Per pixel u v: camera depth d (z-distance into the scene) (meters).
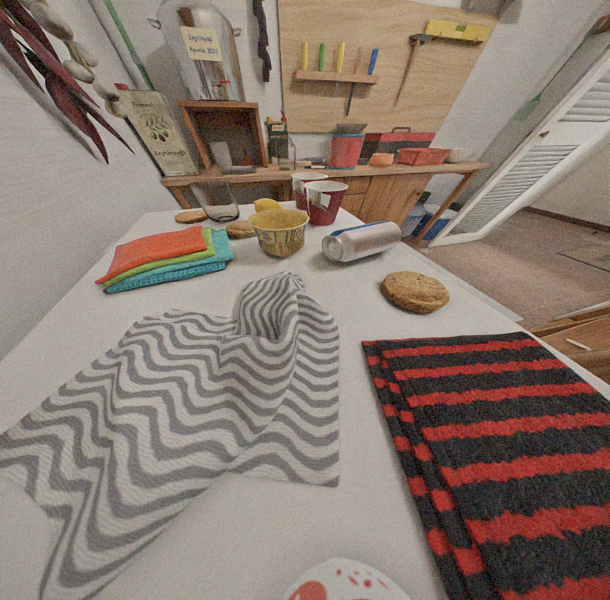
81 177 0.385
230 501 0.098
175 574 0.082
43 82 0.363
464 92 1.124
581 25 0.987
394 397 0.129
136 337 0.162
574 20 0.963
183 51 0.618
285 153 1.061
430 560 0.085
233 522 0.093
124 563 0.078
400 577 0.082
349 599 0.068
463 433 0.111
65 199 0.336
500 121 1.340
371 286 0.234
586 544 0.081
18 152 0.284
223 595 0.079
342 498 0.099
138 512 0.084
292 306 0.138
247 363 0.116
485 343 0.155
